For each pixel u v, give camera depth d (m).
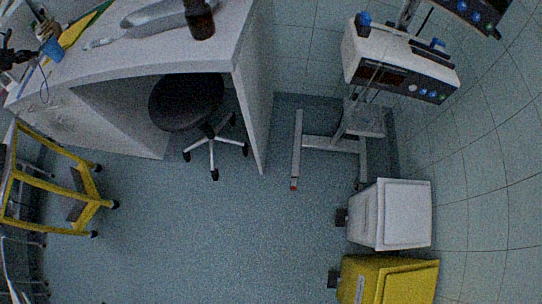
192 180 1.143
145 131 0.883
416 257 0.718
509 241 0.232
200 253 0.998
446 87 0.305
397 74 0.321
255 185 1.130
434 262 0.521
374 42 0.309
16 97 0.363
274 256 0.995
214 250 1.006
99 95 0.540
